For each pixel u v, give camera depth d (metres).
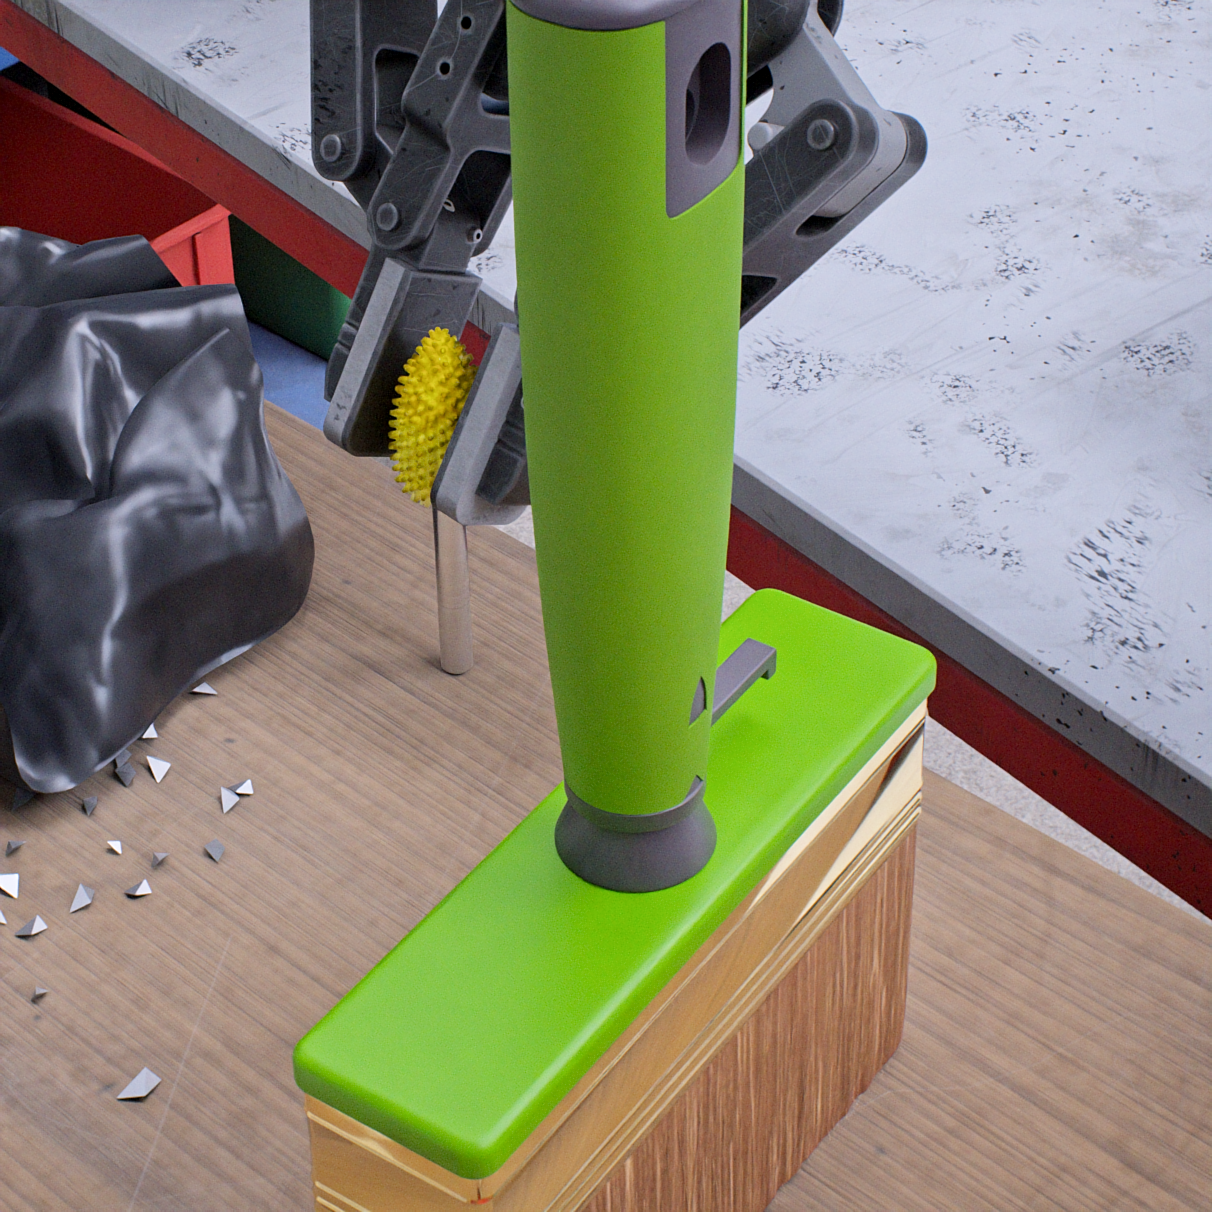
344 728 0.583
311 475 0.651
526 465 0.542
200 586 0.591
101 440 0.620
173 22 0.943
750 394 0.761
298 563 0.606
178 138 0.932
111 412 0.628
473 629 0.606
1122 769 0.659
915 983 0.520
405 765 0.574
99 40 0.949
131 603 0.578
